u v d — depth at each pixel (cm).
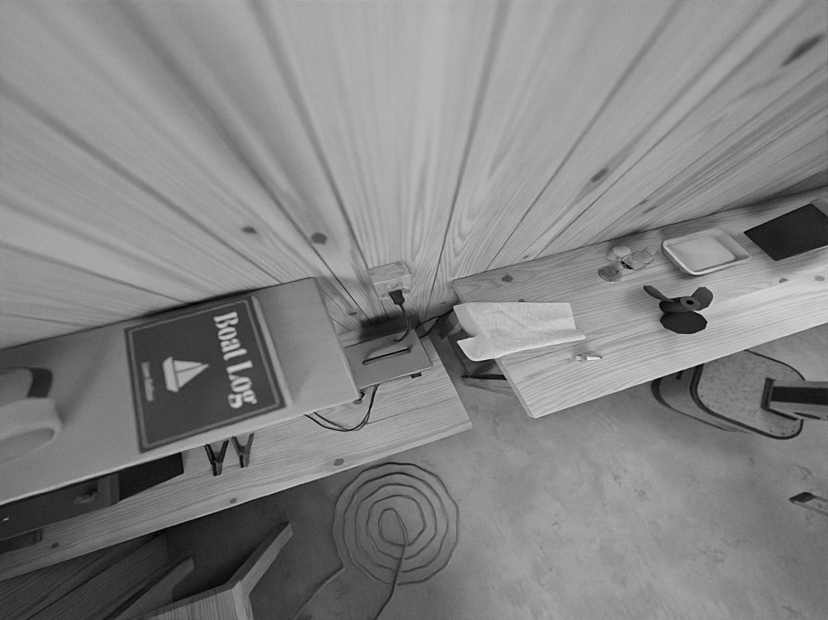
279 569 111.2
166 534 115.1
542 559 113.6
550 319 64.8
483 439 130.7
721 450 130.3
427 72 19.2
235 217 27.5
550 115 26.2
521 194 38.8
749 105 33.6
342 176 26.3
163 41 14.1
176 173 21.3
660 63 24.0
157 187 22.0
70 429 35.9
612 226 64.2
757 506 121.9
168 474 72.7
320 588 101.3
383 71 18.4
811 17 23.8
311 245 36.2
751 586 111.2
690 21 21.0
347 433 81.8
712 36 22.8
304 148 22.3
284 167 23.5
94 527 72.3
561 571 112.2
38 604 76.6
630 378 60.5
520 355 62.2
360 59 17.3
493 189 35.6
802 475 126.8
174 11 13.2
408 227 38.8
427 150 26.1
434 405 85.2
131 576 98.4
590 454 128.9
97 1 12.3
